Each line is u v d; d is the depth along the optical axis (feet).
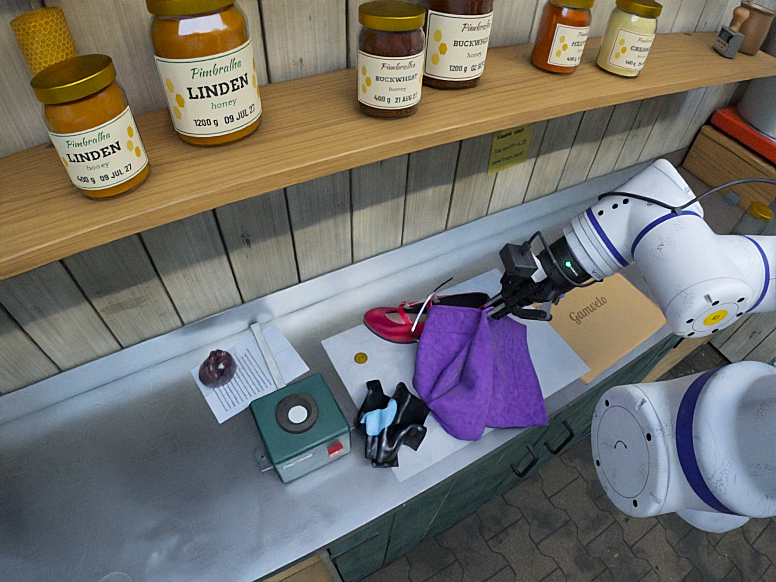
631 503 1.512
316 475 2.139
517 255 1.974
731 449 1.133
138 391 2.383
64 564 1.743
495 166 2.847
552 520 4.629
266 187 1.332
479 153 2.692
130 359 2.371
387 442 2.107
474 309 2.455
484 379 2.237
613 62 1.956
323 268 2.714
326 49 1.764
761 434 1.035
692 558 4.291
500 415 2.325
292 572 2.880
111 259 1.918
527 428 2.350
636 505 1.479
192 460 2.147
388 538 2.824
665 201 1.659
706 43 2.686
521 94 1.766
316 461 2.076
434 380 2.426
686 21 2.759
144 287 2.124
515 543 4.466
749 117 3.604
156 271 2.133
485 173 2.856
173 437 2.220
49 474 2.018
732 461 1.127
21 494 1.928
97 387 2.378
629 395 1.559
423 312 2.793
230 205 2.064
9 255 1.042
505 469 3.204
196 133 1.334
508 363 2.544
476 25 1.545
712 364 6.078
